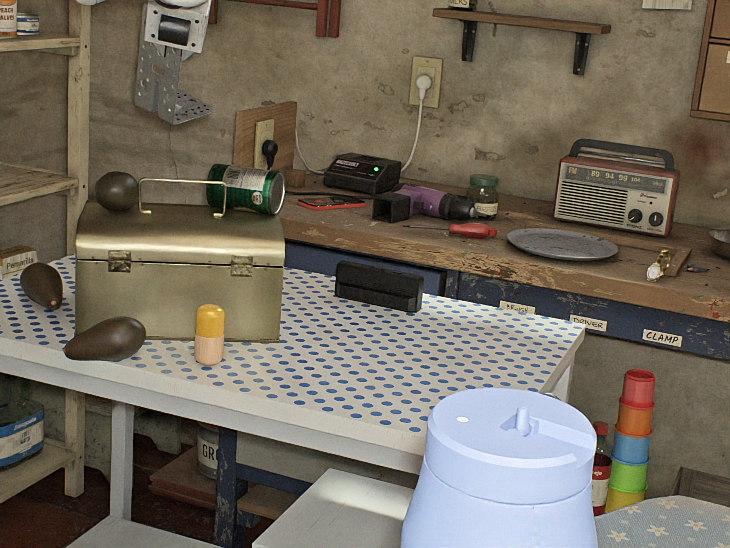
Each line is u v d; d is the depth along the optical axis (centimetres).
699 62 233.7
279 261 172.1
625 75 257.7
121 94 311.8
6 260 266.0
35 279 180.6
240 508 257.6
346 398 156.7
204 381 158.4
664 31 252.3
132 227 169.5
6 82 293.6
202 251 169.9
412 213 241.7
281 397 155.2
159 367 162.0
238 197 181.7
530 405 57.5
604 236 234.2
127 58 308.4
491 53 268.7
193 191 309.8
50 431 305.0
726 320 201.7
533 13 262.7
